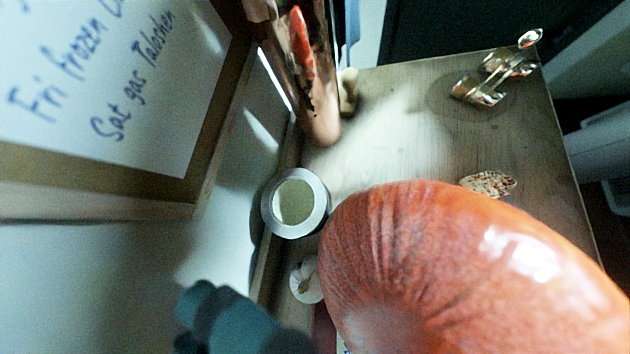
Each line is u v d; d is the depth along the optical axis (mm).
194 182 114
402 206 92
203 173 120
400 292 79
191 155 110
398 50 876
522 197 188
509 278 61
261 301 213
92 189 70
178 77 98
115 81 73
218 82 126
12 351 62
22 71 53
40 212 57
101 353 85
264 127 215
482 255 66
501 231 69
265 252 219
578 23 645
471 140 223
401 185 107
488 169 207
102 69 69
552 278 58
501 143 211
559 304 56
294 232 158
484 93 212
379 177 245
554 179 185
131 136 80
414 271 77
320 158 287
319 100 180
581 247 163
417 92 269
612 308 55
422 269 75
